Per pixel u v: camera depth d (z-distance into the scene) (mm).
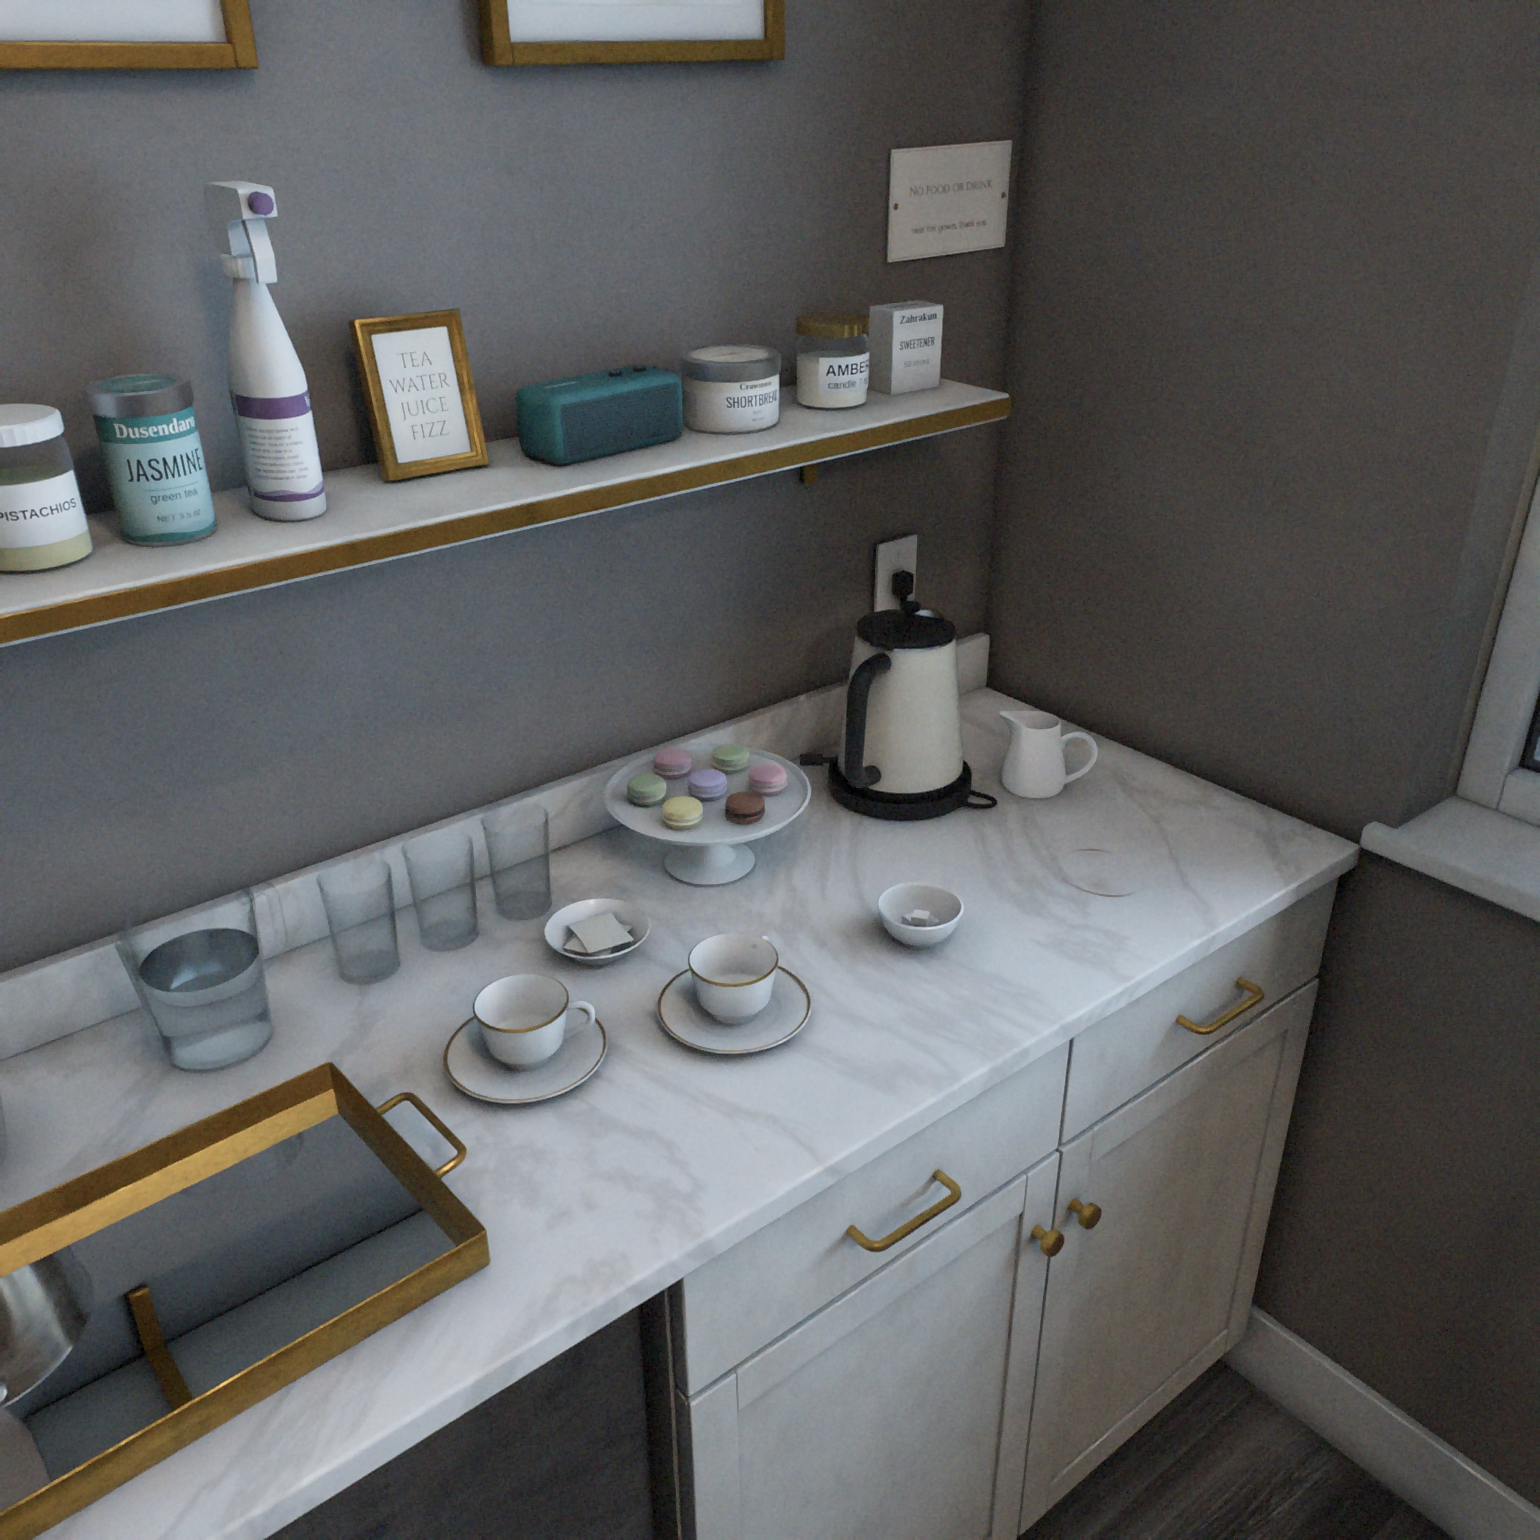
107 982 1344
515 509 1228
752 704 1781
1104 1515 1868
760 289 1557
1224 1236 1842
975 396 1568
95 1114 1242
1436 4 1320
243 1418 969
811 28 1479
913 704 1641
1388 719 1570
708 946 1358
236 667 1333
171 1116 1238
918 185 1639
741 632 1724
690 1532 1283
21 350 1127
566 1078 1263
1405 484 1474
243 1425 964
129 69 1087
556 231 1378
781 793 1562
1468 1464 1794
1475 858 1547
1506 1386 1723
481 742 1540
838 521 1760
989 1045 1313
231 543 1128
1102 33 1593
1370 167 1407
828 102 1525
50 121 1086
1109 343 1708
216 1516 907
